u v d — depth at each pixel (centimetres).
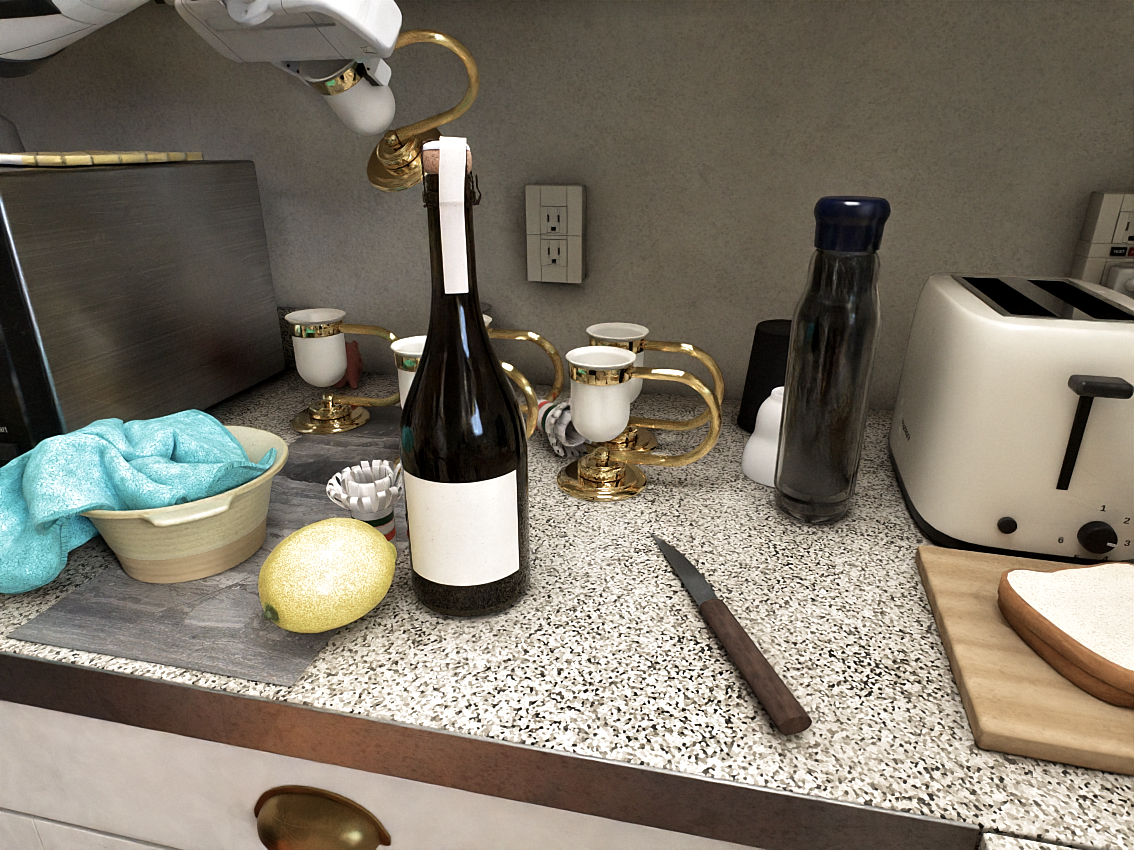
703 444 67.3
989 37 74.3
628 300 92.6
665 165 85.7
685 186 86.1
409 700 43.6
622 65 82.8
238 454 61.2
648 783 39.1
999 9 73.3
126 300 73.6
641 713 42.6
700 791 38.5
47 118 101.3
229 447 61.6
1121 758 38.0
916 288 84.6
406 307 99.8
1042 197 78.4
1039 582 47.8
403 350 71.3
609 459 69.8
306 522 63.4
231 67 92.9
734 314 90.3
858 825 37.0
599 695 44.0
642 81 83.0
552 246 88.7
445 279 44.6
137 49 94.8
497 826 46.2
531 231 88.7
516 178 90.1
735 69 80.5
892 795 37.3
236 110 94.9
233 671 45.8
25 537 52.0
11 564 50.9
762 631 49.7
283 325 103.0
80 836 57.3
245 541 56.9
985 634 46.9
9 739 54.6
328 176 95.4
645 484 69.8
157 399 78.8
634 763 39.3
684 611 51.8
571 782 40.3
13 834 59.4
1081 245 78.2
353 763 43.8
